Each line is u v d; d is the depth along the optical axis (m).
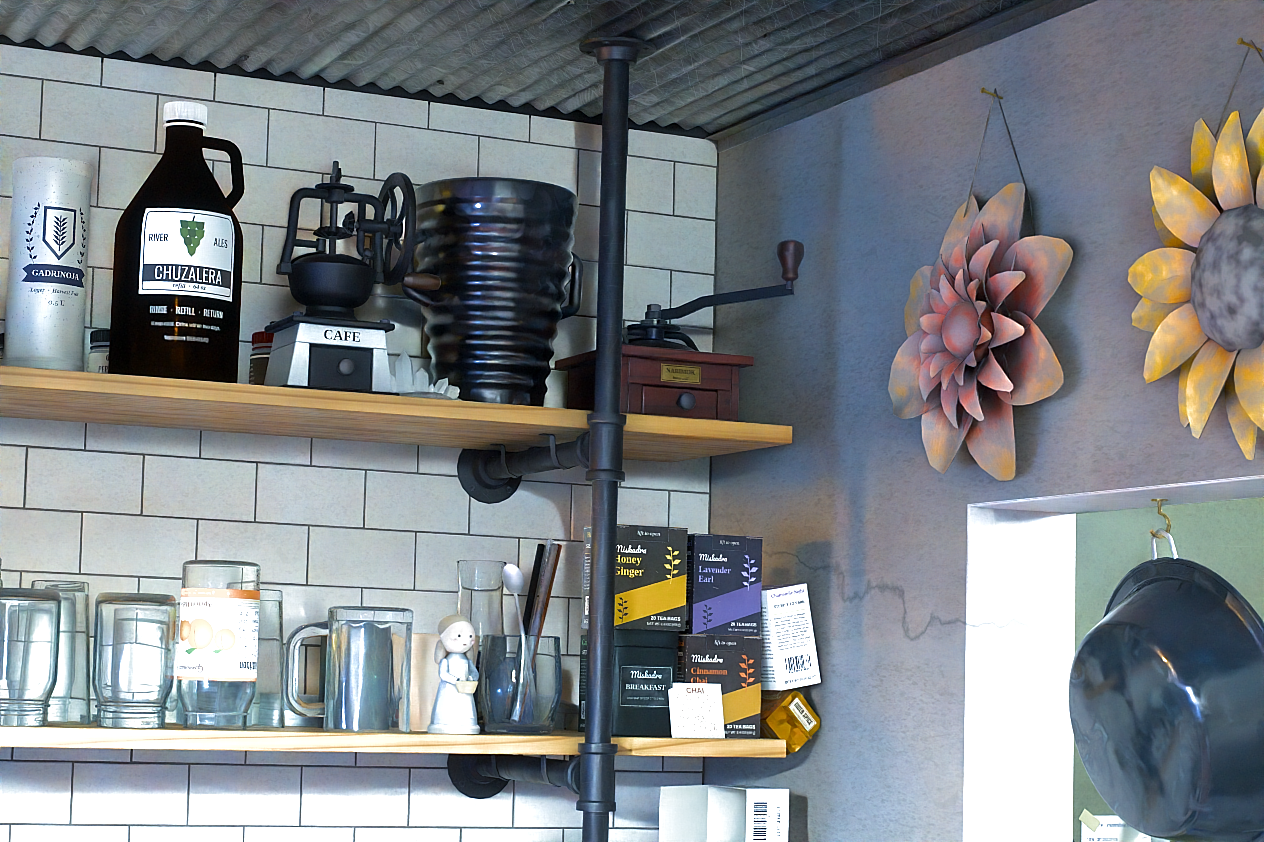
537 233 2.587
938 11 2.390
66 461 2.576
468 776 2.728
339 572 2.693
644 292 2.879
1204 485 2.070
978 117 2.414
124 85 2.635
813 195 2.713
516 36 2.532
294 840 2.646
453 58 2.622
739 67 2.630
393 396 2.418
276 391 2.367
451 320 2.586
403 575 2.724
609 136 2.507
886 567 2.517
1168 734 2.148
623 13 2.435
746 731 2.576
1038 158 2.313
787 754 2.602
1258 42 2.026
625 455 2.793
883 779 2.494
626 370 2.625
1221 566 3.203
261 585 2.654
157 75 2.651
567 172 2.849
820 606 2.637
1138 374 2.147
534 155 2.833
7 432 2.552
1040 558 2.413
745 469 2.818
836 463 2.626
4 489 2.546
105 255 2.611
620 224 2.500
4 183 2.571
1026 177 2.329
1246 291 1.955
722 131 2.888
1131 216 2.172
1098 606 3.116
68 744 2.255
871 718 2.524
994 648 2.382
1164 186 2.061
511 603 2.776
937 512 2.434
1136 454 2.142
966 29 2.410
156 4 2.420
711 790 2.637
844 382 2.622
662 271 2.891
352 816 2.677
